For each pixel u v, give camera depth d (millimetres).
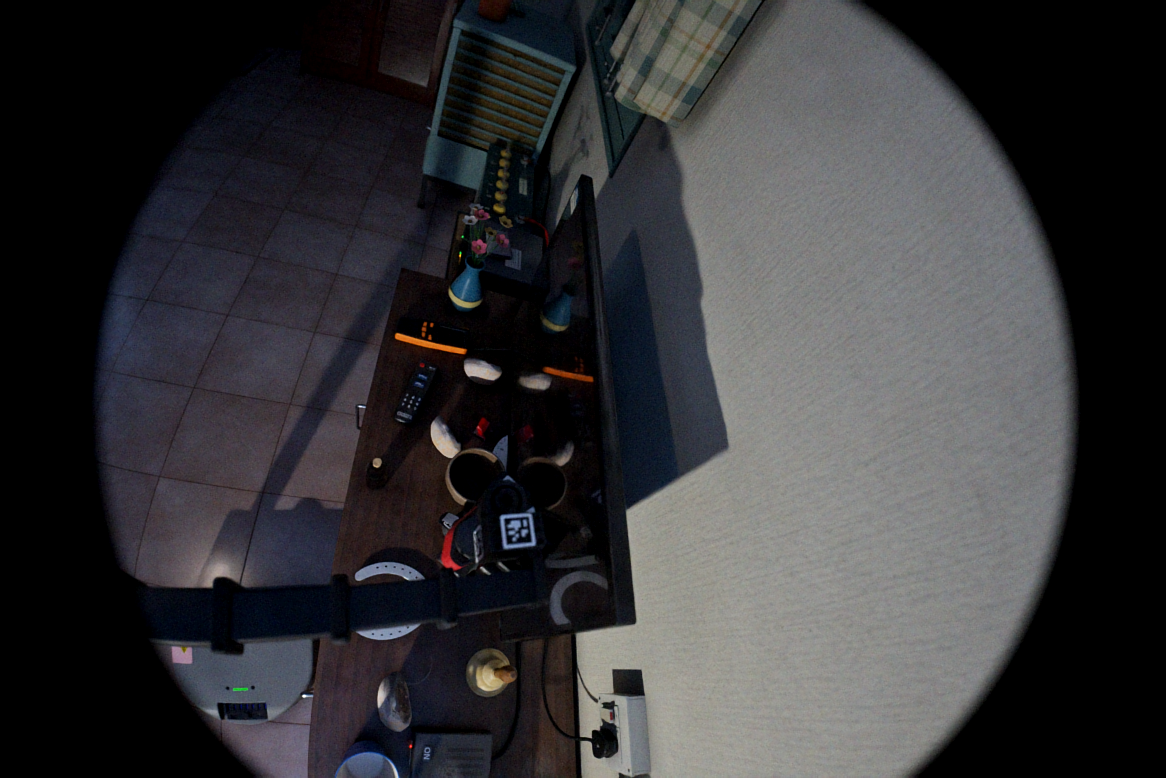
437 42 2123
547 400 701
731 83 662
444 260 1914
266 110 1913
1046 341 247
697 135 740
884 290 379
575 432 563
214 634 255
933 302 334
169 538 1009
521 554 403
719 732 461
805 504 425
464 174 1884
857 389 392
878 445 364
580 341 605
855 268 412
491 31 1393
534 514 400
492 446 964
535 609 586
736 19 586
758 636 444
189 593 263
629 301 885
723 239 625
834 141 453
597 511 464
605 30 1481
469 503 786
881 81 395
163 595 253
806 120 497
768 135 562
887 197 385
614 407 517
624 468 783
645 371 773
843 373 409
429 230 1967
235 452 1193
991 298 289
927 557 307
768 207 545
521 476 766
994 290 287
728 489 531
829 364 426
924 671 286
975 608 265
